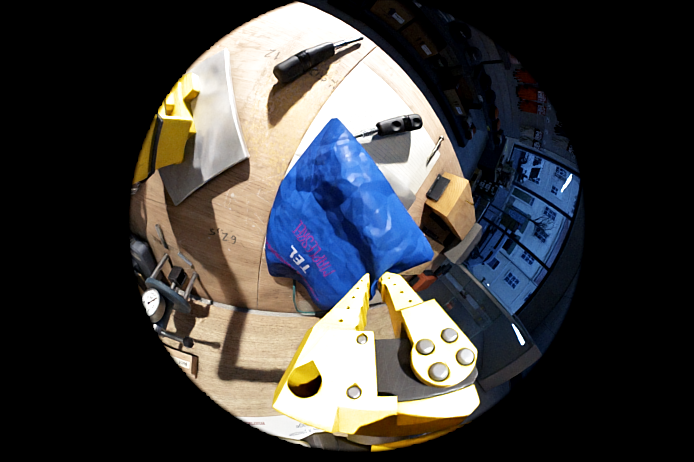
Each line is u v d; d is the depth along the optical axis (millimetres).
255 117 93
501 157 1319
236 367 98
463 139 1140
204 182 90
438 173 255
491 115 566
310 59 63
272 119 104
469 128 1033
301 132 128
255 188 140
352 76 102
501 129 712
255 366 132
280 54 53
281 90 87
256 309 277
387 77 113
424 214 314
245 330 197
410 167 217
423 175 239
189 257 119
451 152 235
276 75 64
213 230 132
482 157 1663
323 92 107
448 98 750
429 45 305
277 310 314
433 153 210
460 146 1291
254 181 135
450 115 936
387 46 439
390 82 119
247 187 134
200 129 55
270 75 68
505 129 659
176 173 57
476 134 1336
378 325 470
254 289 232
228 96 54
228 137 82
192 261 126
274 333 246
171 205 70
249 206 147
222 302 209
